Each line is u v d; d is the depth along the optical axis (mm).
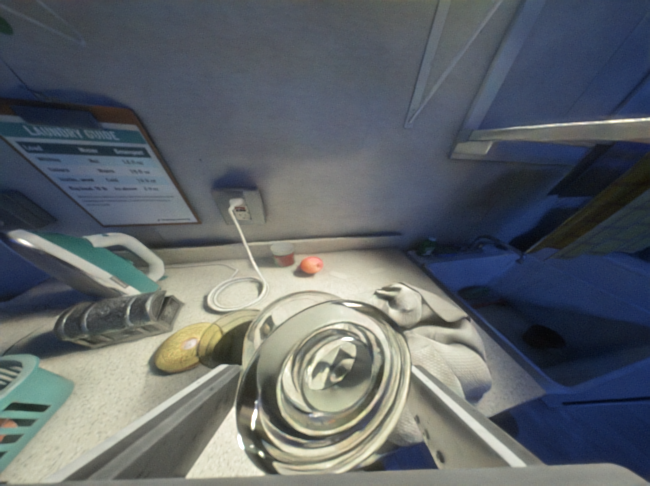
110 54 280
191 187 443
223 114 359
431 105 428
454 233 827
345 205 582
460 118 464
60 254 311
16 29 249
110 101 315
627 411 898
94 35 265
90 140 335
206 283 501
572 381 390
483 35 359
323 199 548
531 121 513
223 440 243
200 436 52
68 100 304
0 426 228
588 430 826
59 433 240
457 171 582
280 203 527
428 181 585
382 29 323
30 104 291
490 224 838
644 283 591
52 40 261
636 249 456
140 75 301
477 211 749
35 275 522
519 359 409
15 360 236
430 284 554
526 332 729
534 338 683
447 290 594
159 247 544
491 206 746
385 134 453
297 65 333
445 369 256
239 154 415
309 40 314
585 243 367
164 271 535
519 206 787
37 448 228
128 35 271
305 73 342
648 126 230
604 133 263
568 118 532
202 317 407
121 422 253
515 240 1003
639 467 734
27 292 439
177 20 271
